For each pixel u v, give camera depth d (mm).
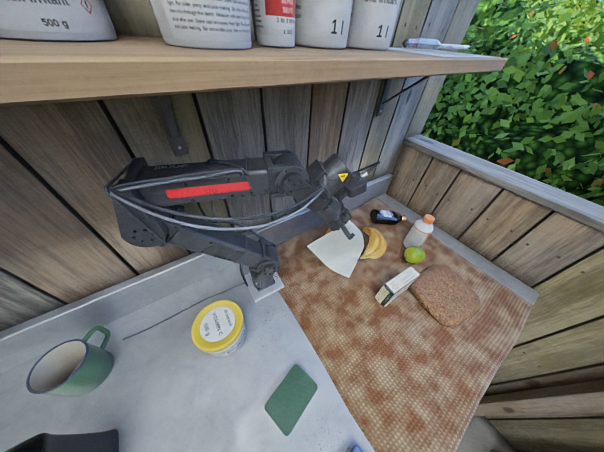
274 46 262
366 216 836
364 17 324
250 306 543
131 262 465
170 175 289
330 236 560
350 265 655
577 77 1045
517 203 618
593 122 1018
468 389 441
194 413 389
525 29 1054
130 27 265
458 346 502
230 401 405
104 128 307
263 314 530
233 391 416
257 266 487
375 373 452
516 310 580
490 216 687
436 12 536
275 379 434
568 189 1035
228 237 421
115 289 453
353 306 559
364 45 346
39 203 316
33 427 363
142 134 338
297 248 693
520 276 680
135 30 268
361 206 881
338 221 457
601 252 519
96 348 407
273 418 368
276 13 240
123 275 473
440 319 531
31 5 154
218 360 452
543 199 565
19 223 316
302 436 376
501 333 531
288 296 568
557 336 659
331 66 222
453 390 438
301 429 383
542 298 654
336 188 380
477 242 750
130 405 392
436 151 746
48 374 377
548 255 604
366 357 473
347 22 296
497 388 905
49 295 410
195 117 367
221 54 177
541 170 929
